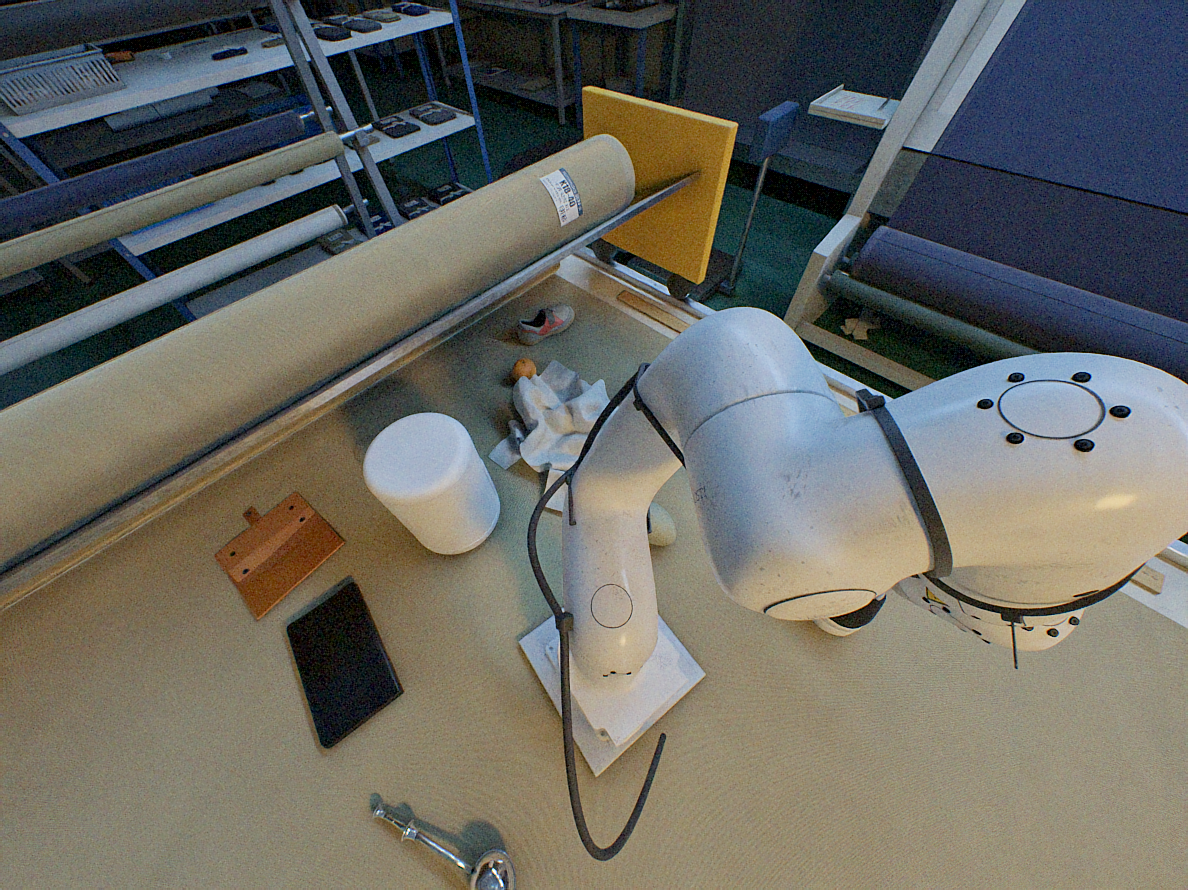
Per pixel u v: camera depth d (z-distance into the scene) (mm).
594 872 437
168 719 539
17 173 3964
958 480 132
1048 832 436
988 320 1345
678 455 263
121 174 1453
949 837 438
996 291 1295
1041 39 1156
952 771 468
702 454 196
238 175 1404
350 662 553
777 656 543
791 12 2506
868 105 1436
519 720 518
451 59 5375
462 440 526
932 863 428
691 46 2990
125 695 558
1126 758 466
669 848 445
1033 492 123
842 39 2419
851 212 1580
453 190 2842
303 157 1495
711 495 185
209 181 1367
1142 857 422
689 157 731
